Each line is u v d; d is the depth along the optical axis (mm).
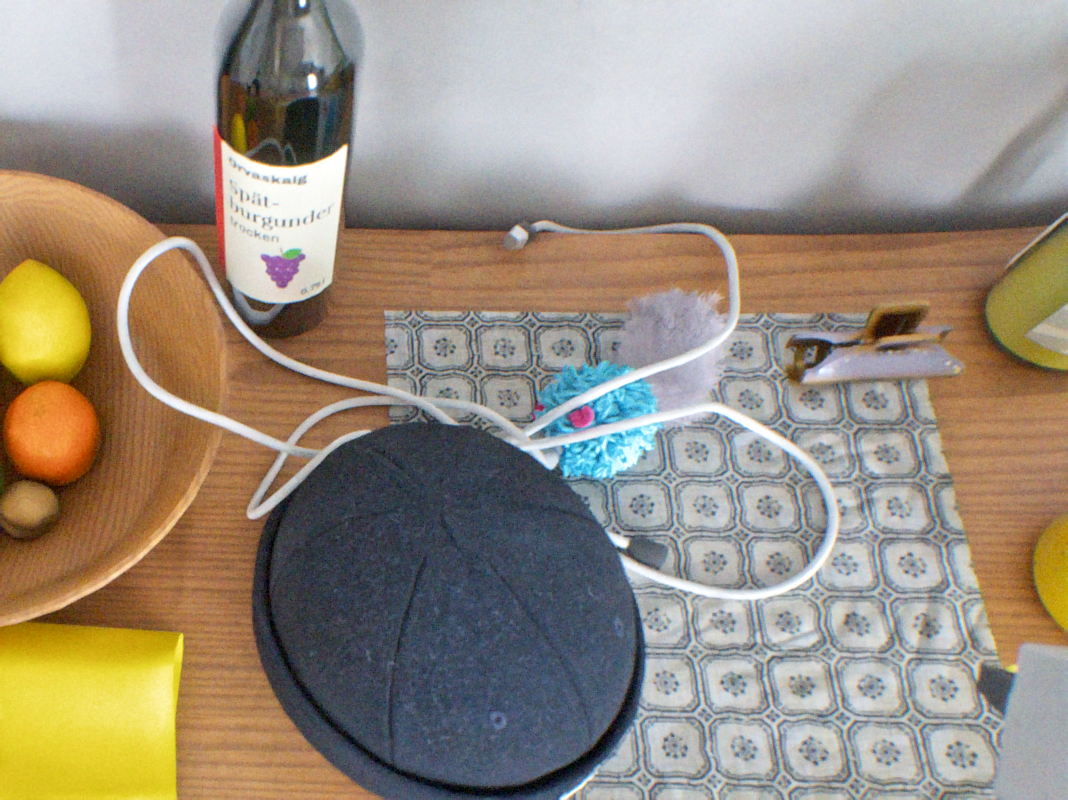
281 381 659
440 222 732
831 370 629
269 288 619
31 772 565
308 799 564
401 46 602
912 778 565
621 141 661
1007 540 615
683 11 578
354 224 737
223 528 623
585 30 589
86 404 600
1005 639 593
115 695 558
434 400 638
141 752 567
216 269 691
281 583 529
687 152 668
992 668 488
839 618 597
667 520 620
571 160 676
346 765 546
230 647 596
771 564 610
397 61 611
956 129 654
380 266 690
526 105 637
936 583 605
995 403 647
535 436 617
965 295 675
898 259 686
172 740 567
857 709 578
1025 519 619
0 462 592
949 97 633
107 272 638
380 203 717
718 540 615
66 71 627
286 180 538
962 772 566
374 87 628
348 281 686
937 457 633
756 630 595
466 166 684
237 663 592
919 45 602
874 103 634
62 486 624
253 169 536
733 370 657
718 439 640
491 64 611
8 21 597
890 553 611
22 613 523
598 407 587
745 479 630
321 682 519
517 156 674
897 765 568
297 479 565
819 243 691
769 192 698
